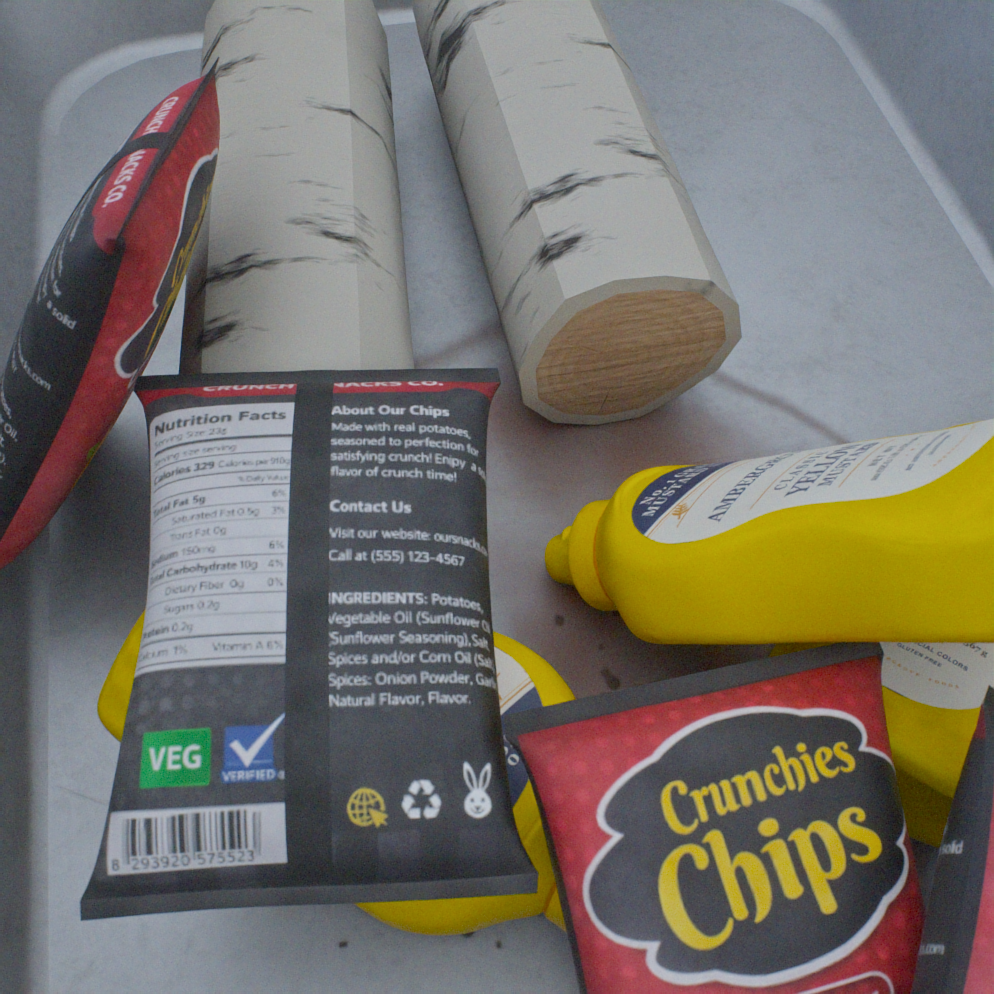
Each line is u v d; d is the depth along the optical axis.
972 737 0.299
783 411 0.476
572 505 0.448
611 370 0.437
